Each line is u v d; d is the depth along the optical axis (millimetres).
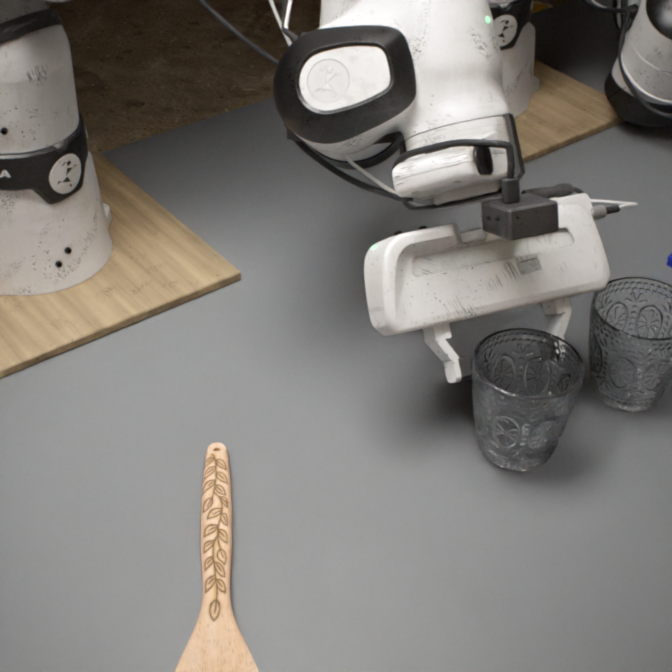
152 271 1115
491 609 823
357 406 987
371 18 896
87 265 1098
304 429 963
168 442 947
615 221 1223
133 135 3031
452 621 814
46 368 1016
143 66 3347
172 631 802
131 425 962
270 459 935
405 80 880
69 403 981
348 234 1191
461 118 881
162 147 1322
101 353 1034
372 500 903
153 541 865
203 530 856
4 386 996
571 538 877
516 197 853
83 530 871
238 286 1117
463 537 875
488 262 910
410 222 1212
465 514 893
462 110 882
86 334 1038
